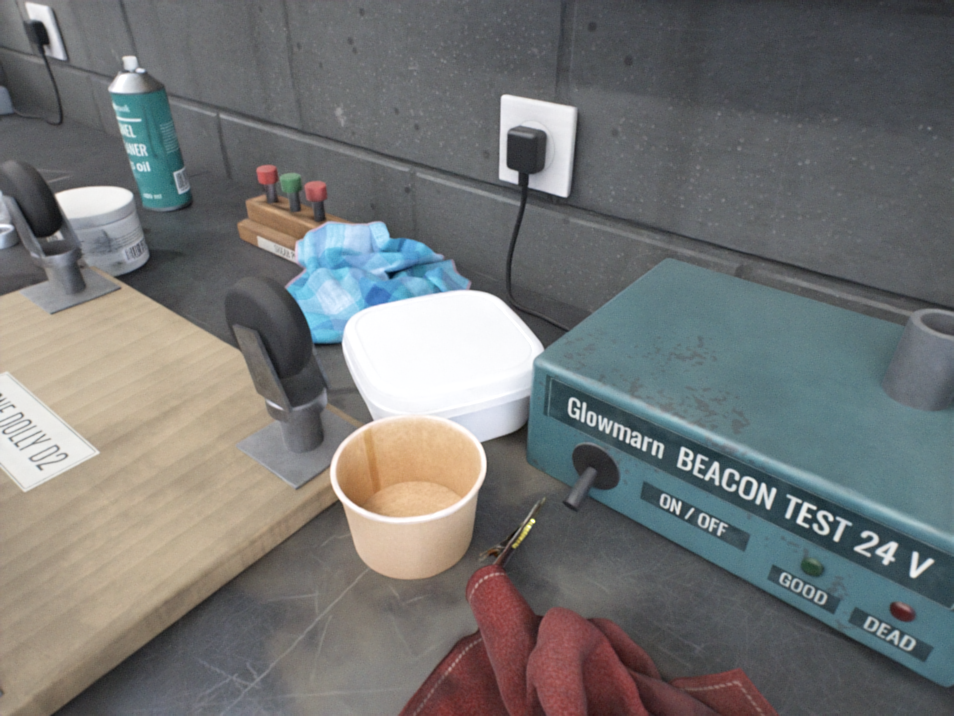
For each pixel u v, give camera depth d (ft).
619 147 1.992
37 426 1.664
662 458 1.364
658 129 1.892
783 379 1.416
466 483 1.508
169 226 2.913
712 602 1.341
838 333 1.570
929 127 1.499
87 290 2.236
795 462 1.204
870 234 1.665
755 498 1.262
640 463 1.412
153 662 1.234
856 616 1.234
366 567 1.409
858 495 1.140
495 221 2.423
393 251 2.445
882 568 1.158
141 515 1.424
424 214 2.643
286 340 1.387
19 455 1.577
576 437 1.501
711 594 1.357
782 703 1.174
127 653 1.230
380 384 1.572
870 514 1.129
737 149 1.779
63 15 3.813
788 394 1.372
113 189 2.591
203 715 1.154
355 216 2.932
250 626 1.294
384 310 1.859
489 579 1.200
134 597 1.256
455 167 2.437
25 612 1.231
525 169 2.093
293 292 2.344
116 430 1.655
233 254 2.682
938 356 1.266
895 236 1.633
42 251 2.093
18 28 4.263
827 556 1.219
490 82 2.182
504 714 1.148
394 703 1.170
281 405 1.466
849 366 1.457
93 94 4.034
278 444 1.597
